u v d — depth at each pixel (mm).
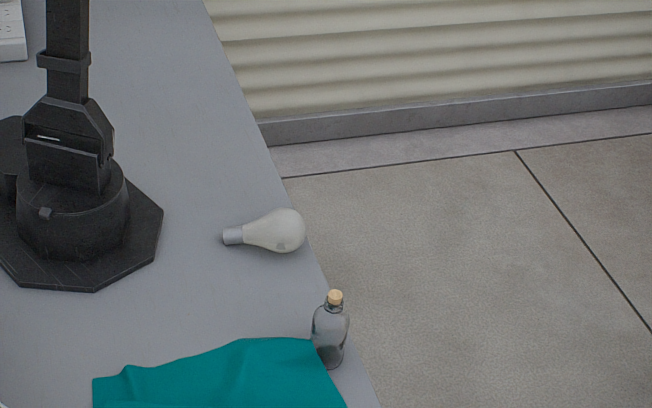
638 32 2702
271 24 2308
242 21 2281
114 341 982
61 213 1009
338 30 2367
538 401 1938
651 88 2867
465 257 2270
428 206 2411
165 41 1472
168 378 949
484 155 2615
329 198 2397
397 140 2630
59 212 1010
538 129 2747
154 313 1019
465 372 1982
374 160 2545
